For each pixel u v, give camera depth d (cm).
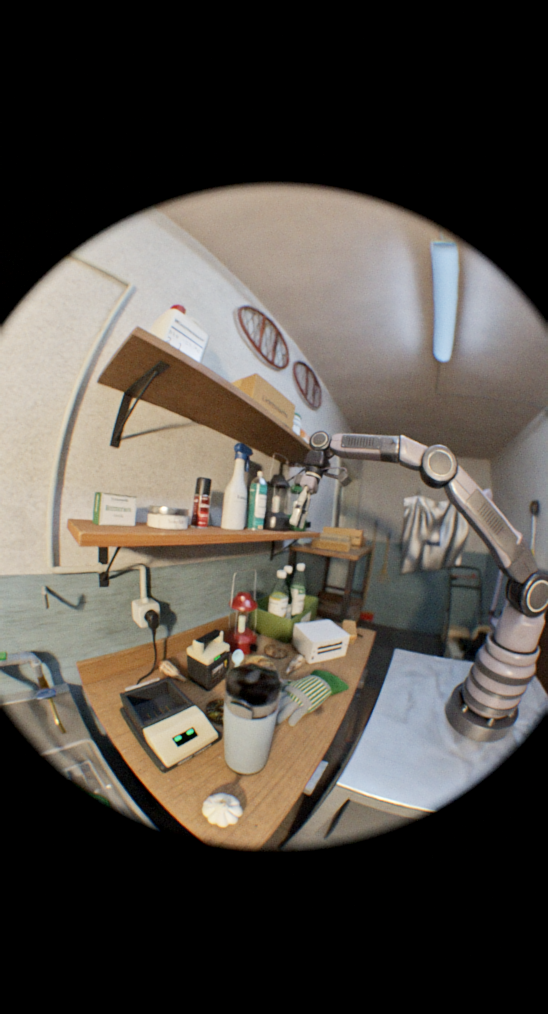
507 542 27.4
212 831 9.1
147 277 31.8
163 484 54.5
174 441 55.5
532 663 17.8
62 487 31.7
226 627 77.7
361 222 26.0
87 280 19.7
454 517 216.4
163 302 39.6
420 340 77.5
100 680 34.9
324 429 151.3
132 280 29.0
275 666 56.9
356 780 18.4
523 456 112.8
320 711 40.6
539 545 88.4
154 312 38.8
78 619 34.4
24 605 23.5
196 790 16.3
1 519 20.2
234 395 44.2
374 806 13.5
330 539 110.3
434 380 105.7
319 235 35.2
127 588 46.6
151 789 13.8
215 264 47.9
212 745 27.5
